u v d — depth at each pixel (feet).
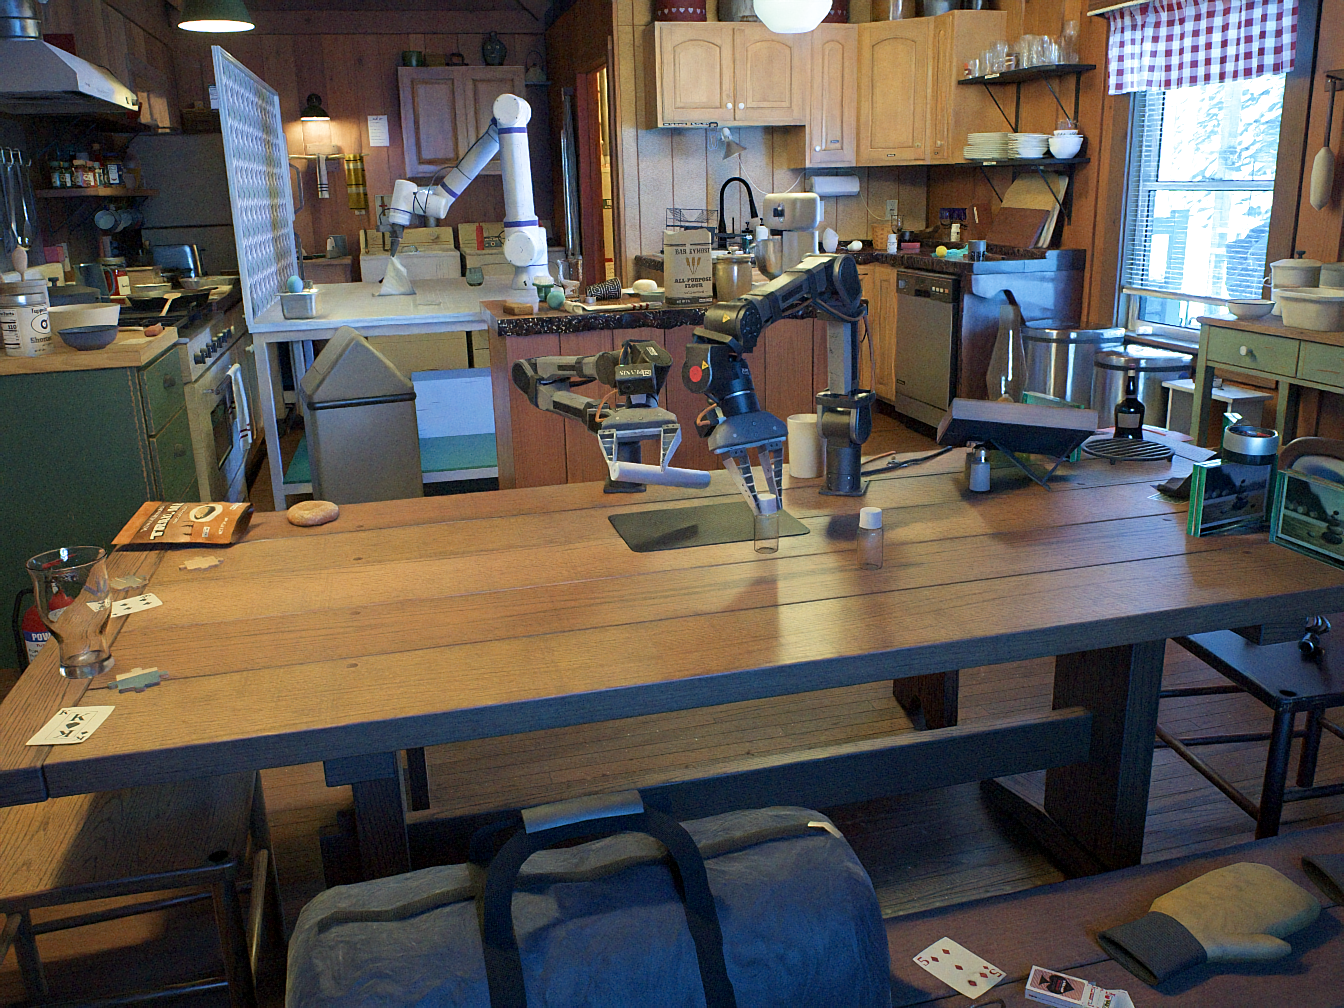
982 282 16.782
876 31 19.460
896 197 21.756
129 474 10.291
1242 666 6.391
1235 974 3.944
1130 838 6.487
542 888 3.318
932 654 4.421
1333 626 6.908
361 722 3.890
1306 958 4.008
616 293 12.600
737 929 3.253
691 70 19.084
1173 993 3.864
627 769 8.386
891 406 20.425
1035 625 4.552
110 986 6.165
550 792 5.868
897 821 7.593
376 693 4.105
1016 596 4.874
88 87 11.419
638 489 6.709
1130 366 7.534
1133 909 4.326
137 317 12.679
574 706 4.081
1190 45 14.042
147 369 10.262
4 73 10.842
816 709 9.253
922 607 4.782
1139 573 5.108
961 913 4.341
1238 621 4.785
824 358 12.126
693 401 11.876
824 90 19.783
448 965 3.062
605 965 3.128
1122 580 5.027
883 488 6.653
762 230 20.864
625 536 5.849
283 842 7.541
